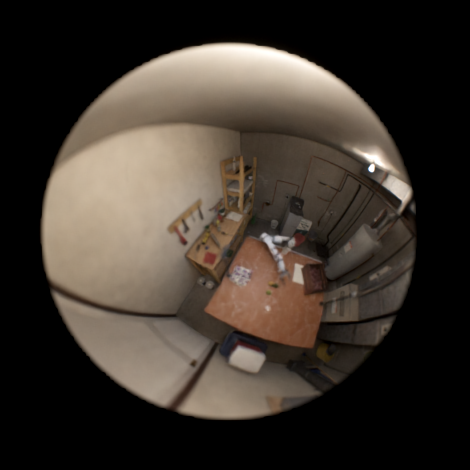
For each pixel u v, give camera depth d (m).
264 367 0.556
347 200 1.262
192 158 0.920
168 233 1.000
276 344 0.943
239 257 1.433
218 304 1.007
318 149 1.053
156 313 0.952
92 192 0.231
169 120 0.409
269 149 1.575
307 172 1.464
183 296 1.557
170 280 1.177
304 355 0.599
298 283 1.065
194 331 1.158
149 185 0.631
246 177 2.318
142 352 0.236
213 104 0.322
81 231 0.202
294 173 1.682
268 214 2.809
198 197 1.279
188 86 0.117
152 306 0.887
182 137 0.672
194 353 0.584
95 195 0.257
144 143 0.416
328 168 1.173
